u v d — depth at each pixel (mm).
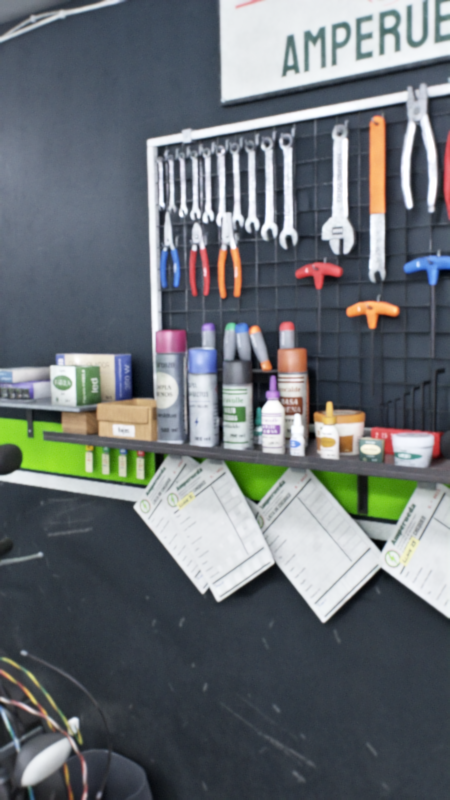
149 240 2064
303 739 1920
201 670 2086
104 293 2171
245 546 1902
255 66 1817
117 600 2241
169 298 2042
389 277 1694
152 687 2192
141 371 2118
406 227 1645
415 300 1665
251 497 1947
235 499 1910
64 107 2197
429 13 1579
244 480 1955
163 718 2178
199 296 1987
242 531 1904
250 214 1828
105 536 2247
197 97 1939
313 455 1607
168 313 2048
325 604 1809
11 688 1945
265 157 1844
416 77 1624
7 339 2416
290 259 1829
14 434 2434
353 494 1786
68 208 2222
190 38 1936
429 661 1716
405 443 1433
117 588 2237
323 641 1864
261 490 1929
